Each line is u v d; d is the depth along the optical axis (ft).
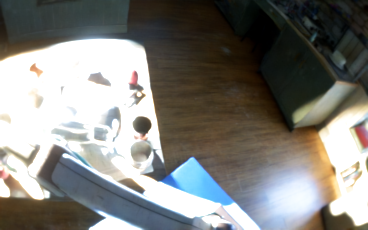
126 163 2.536
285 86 7.113
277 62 7.415
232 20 10.111
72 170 0.756
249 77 8.418
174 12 10.148
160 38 8.475
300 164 6.509
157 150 2.750
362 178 5.854
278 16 6.923
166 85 7.018
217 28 10.168
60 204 4.078
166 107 6.503
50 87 2.859
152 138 2.832
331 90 5.240
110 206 0.776
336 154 6.694
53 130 2.143
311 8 6.783
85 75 3.154
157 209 0.877
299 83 6.438
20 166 2.053
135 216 0.811
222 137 6.372
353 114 5.924
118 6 7.077
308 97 6.090
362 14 4.793
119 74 3.333
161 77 7.174
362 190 4.043
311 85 5.915
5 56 2.929
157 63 7.532
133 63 3.550
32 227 3.458
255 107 7.486
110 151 2.568
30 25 6.231
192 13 10.534
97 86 3.090
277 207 5.395
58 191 0.720
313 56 5.648
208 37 9.404
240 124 6.842
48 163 0.714
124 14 7.467
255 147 6.457
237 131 6.645
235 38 10.033
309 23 6.291
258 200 5.420
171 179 2.455
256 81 8.395
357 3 4.594
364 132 5.521
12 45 6.397
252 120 7.081
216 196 2.455
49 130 1.984
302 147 6.986
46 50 3.265
